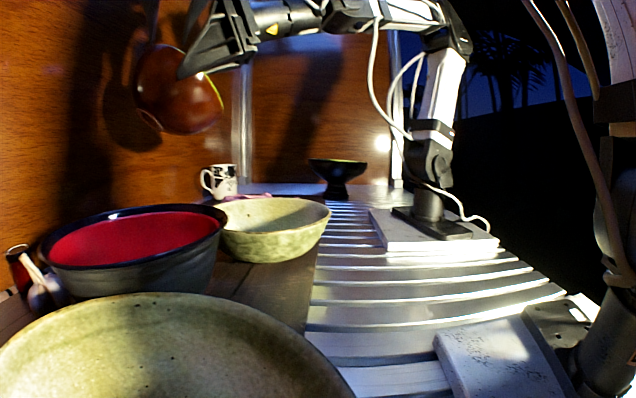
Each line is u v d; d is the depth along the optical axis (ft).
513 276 0.731
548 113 9.496
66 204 0.780
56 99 0.631
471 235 1.070
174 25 1.467
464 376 0.322
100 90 0.930
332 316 0.639
